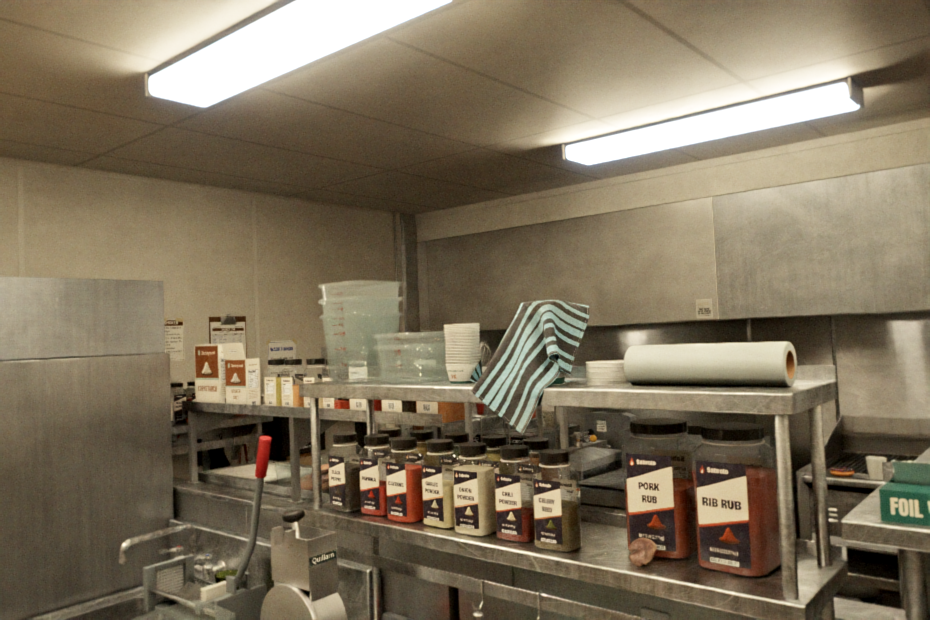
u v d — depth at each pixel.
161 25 2.002
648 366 1.431
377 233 4.988
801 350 4.698
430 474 1.762
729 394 1.257
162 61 2.255
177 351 3.840
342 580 2.289
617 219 4.242
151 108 2.694
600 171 4.090
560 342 1.586
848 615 1.431
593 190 4.349
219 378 2.961
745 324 4.926
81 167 3.519
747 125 2.983
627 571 1.382
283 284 4.377
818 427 1.374
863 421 4.237
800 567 1.363
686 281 3.973
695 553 1.472
